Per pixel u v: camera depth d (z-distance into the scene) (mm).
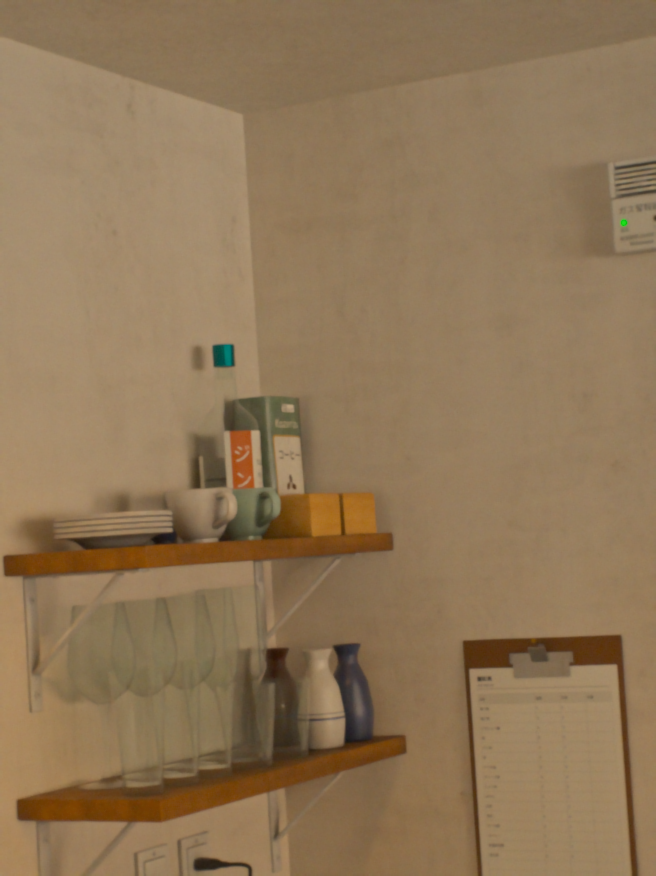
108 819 2151
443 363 2643
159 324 2562
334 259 2727
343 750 2511
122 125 2524
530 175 2587
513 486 2590
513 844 2571
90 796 2193
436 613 2641
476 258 2622
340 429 2717
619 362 2522
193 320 2638
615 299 2526
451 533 2633
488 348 2611
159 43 2385
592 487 2537
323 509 2507
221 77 2576
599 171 2540
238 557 2305
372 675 2686
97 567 2164
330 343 2727
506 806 2577
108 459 2433
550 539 2564
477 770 2598
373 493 2691
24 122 2336
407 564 2664
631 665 2507
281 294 2767
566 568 2552
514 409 2592
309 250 2746
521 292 2590
